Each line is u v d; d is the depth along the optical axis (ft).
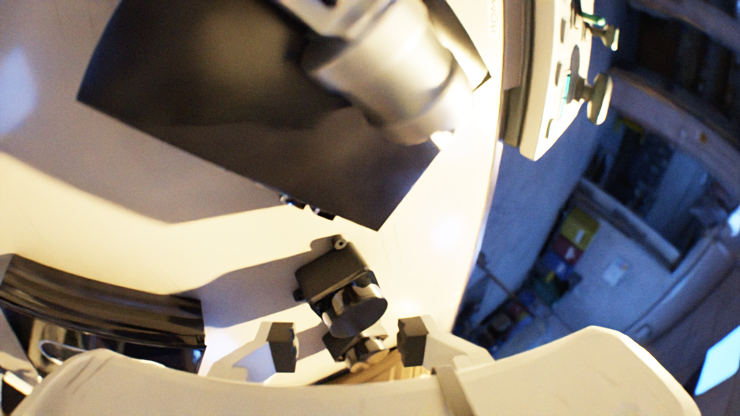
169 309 0.337
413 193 0.520
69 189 0.197
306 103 0.223
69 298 0.205
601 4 4.485
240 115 0.199
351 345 0.603
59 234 0.206
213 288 0.405
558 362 0.190
